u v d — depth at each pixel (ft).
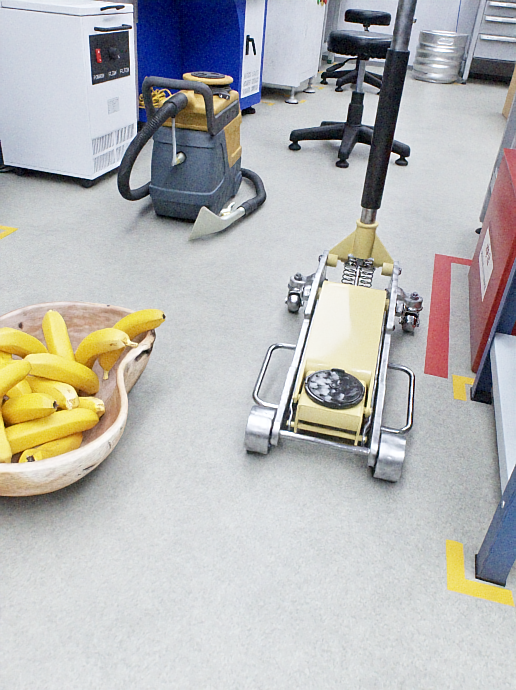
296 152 8.680
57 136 6.329
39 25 5.786
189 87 4.988
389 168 8.324
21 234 5.401
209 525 2.747
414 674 2.226
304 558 2.632
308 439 3.092
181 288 4.741
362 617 2.409
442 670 2.247
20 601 2.353
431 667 2.254
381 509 2.912
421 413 3.593
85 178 6.494
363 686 2.173
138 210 6.154
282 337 4.221
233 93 6.133
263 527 2.761
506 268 3.603
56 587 2.417
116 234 5.571
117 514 2.760
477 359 3.954
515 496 2.336
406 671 2.233
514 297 3.454
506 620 2.448
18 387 2.912
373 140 3.810
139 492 2.884
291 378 3.291
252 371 3.833
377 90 14.309
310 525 2.793
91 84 6.063
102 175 7.053
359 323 3.604
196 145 5.471
